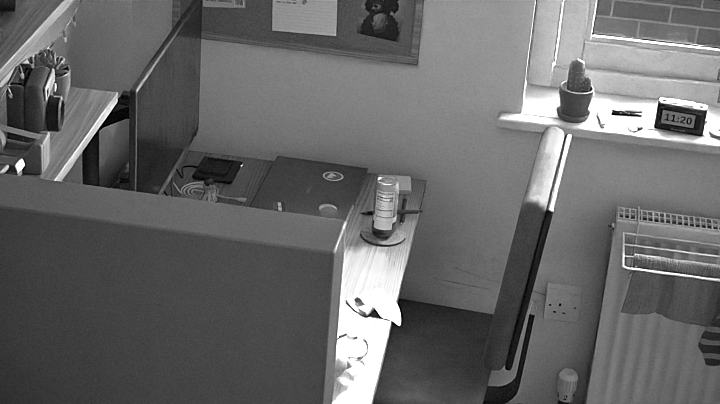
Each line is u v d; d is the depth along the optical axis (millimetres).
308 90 3900
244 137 3978
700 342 3777
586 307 4057
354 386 3103
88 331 1026
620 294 3919
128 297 1010
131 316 1016
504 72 3811
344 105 3904
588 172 3894
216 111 3958
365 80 3868
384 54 3816
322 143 3957
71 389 1047
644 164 3866
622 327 3962
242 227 993
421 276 4082
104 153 3793
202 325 1011
